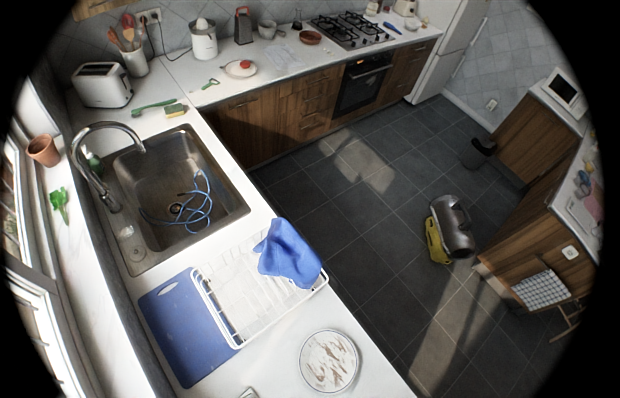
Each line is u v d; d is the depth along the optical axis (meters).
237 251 0.989
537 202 1.775
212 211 1.274
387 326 1.772
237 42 1.743
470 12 2.204
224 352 0.799
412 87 2.905
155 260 0.929
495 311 1.902
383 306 1.842
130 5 1.265
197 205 1.281
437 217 2.014
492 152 2.413
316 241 2.044
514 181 2.627
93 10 0.935
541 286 1.528
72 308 0.667
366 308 1.822
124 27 1.301
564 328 1.861
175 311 0.843
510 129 2.375
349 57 1.835
